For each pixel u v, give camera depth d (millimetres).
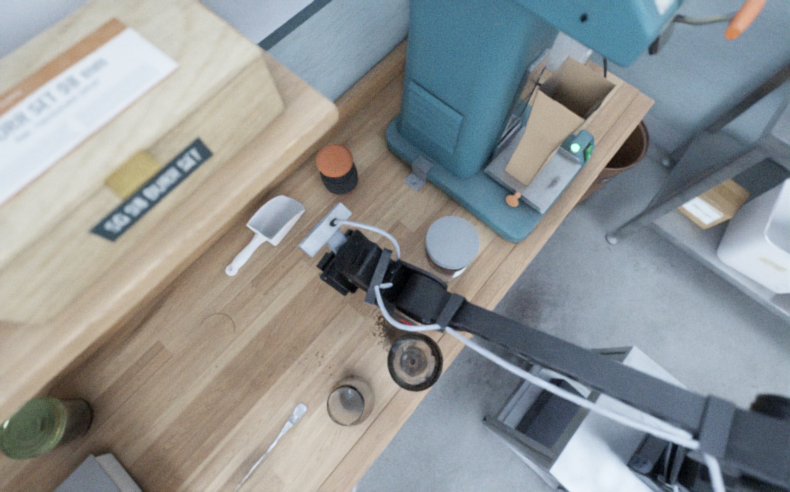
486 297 759
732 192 1254
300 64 679
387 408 689
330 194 829
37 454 581
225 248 785
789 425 291
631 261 1563
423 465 1308
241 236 794
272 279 765
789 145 846
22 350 297
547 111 587
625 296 1514
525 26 463
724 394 1399
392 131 832
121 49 299
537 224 813
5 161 265
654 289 1526
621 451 745
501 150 787
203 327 731
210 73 293
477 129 656
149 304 744
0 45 356
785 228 1329
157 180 303
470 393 1386
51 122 276
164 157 295
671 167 1714
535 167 712
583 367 390
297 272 770
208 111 302
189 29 308
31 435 584
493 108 608
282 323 736
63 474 647
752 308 1506
